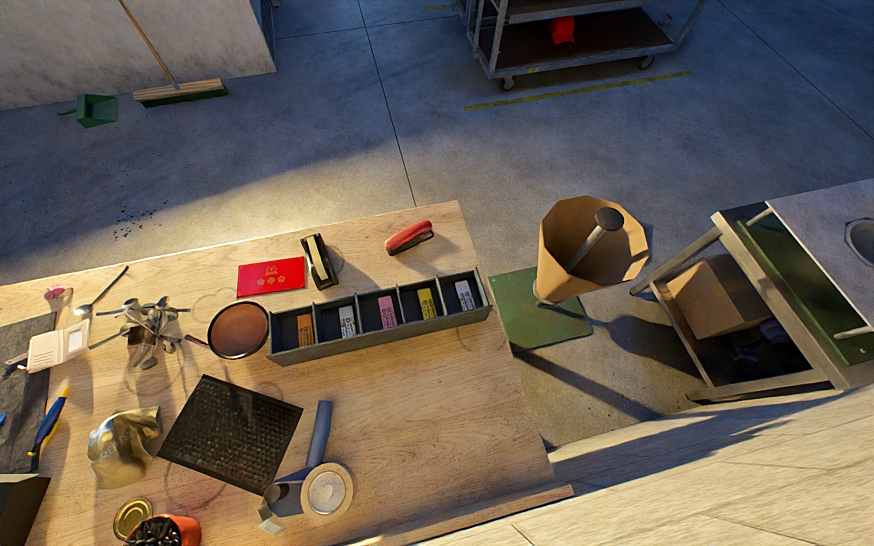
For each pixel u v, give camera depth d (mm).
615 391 1663
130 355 851
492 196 2181
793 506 385
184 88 2451
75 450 759
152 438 762
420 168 2279
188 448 750
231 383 816
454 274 903
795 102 2590
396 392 817
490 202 2160
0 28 2103
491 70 2382
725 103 2580
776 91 2644
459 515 650
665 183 2236
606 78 2700
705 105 2569
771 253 1186
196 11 2254
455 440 772
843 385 1017
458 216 1041
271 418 778
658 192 2203
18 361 839
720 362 1529
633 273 1211
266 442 754
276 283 937
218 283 939
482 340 873
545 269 1344
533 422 790
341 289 933
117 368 837
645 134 2431
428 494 727
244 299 918
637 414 1618
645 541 396
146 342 838
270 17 2852
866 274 1026
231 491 727
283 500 719
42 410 790
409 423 787
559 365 1716
